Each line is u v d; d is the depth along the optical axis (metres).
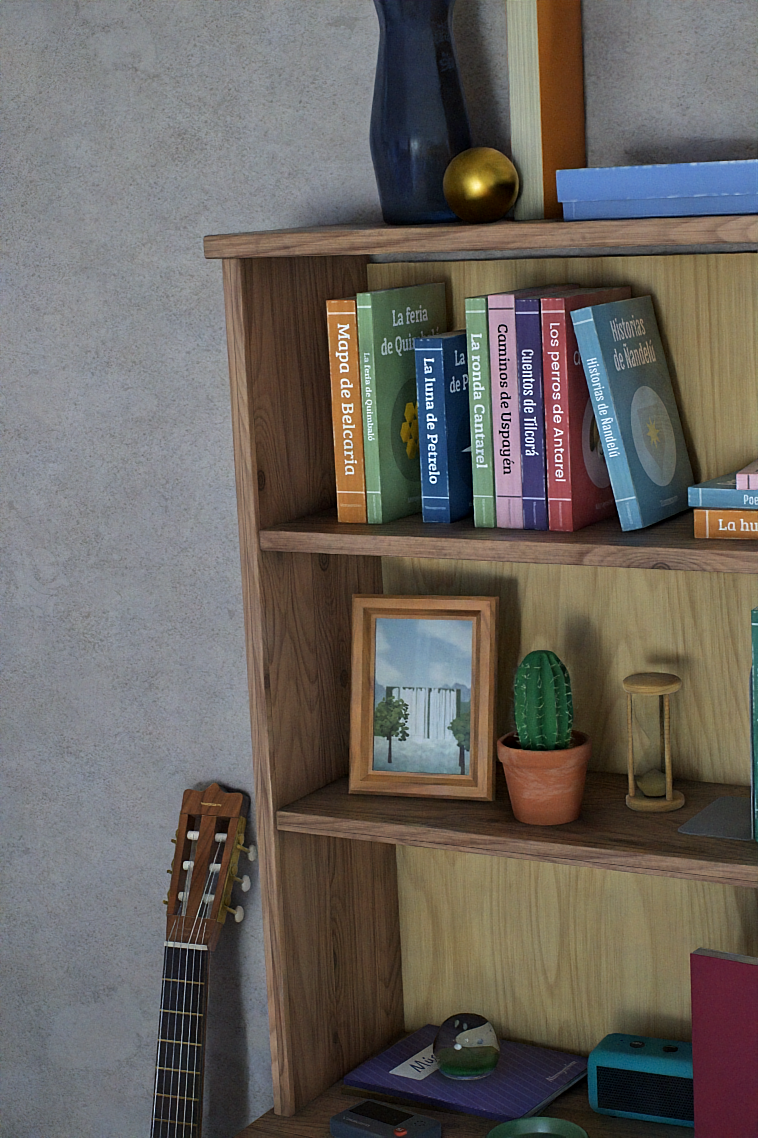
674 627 2.156
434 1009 2.378
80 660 2.559
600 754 2.222
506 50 2.155
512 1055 2.283
